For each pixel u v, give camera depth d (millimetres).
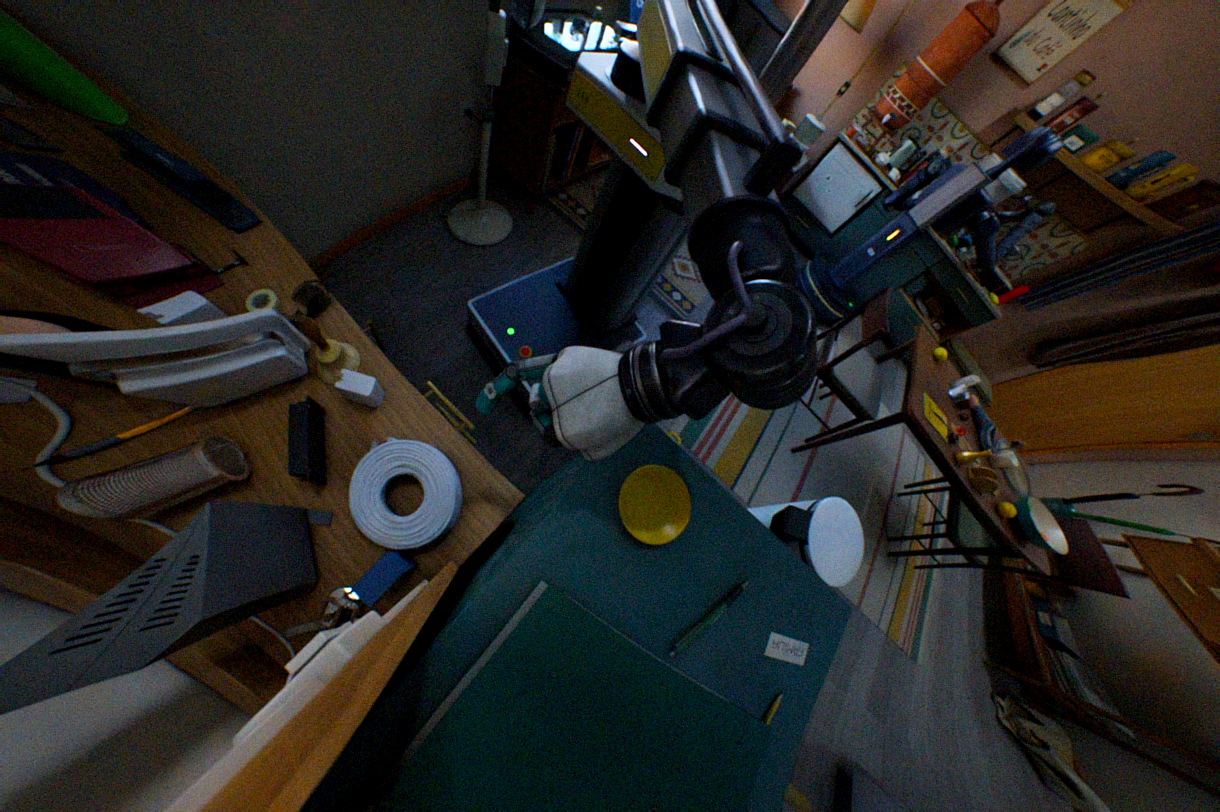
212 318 450
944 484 2419
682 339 229
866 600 1715
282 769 68
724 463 1680
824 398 2077
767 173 226
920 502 2197
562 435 248
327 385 523
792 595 418
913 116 1839
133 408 408
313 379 516
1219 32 1424
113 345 324
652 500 394
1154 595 1938
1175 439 2166
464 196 1696
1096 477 2378
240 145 800
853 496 1937
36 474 370
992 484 1164
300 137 882
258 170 858
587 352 260
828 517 1037
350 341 561
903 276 2217
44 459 373
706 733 265
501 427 1375
